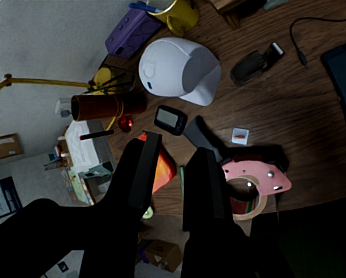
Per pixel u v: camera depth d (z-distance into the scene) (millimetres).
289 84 184
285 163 214
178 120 320
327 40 114
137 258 1638
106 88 360
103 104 280
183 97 315
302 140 188
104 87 356
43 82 331
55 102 626
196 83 213
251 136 248
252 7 175
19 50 246
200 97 281
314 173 179
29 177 1247
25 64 307
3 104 392
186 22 235
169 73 170
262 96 219
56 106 655
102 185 1803
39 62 338
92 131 584
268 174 187
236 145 269
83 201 1093
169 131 341
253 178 207
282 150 215
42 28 233
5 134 601
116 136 507
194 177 64
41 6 174
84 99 248
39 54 309
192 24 245
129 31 276
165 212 438
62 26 265
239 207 246
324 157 164
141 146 60
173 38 168
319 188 173
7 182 1024
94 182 1019
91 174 716
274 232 234
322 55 125
